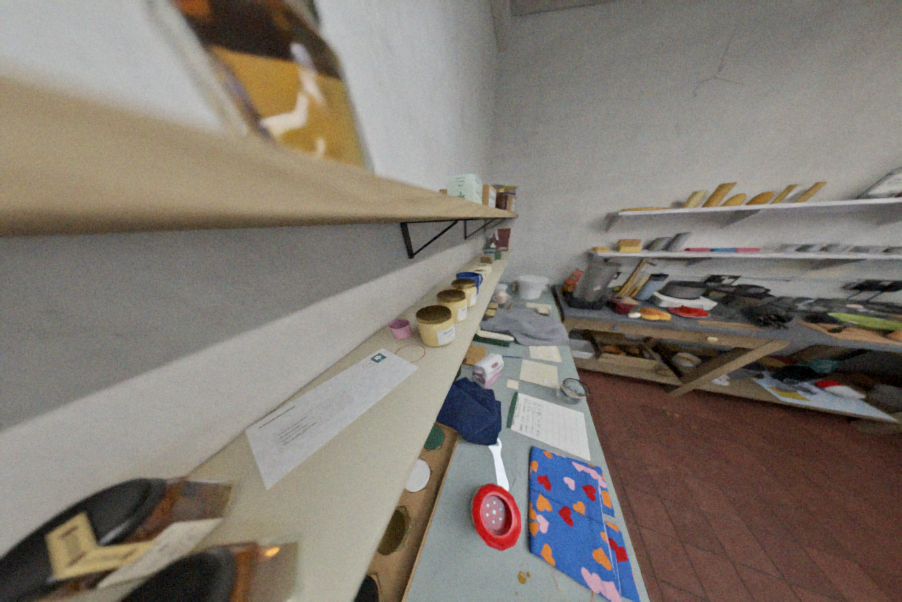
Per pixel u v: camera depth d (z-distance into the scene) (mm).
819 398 1127
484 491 331
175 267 164
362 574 139
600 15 743
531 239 1411
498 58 887
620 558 316
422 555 330
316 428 230
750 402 1289
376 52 300
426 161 495
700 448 1053
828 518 799
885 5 594
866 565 693
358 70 279
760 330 878
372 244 374
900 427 1001
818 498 854
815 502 843
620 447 1075
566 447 469
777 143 821
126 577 117
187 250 168
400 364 328
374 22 287
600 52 797
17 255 112
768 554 723
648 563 717
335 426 231
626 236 1219
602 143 973
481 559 323
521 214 1314
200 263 176
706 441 1083
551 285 1627
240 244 199
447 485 416
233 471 194
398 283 485
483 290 657
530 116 984
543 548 323
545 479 412
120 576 115
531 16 788
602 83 849
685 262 1219
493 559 323
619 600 277
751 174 899
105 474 153
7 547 125
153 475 176
